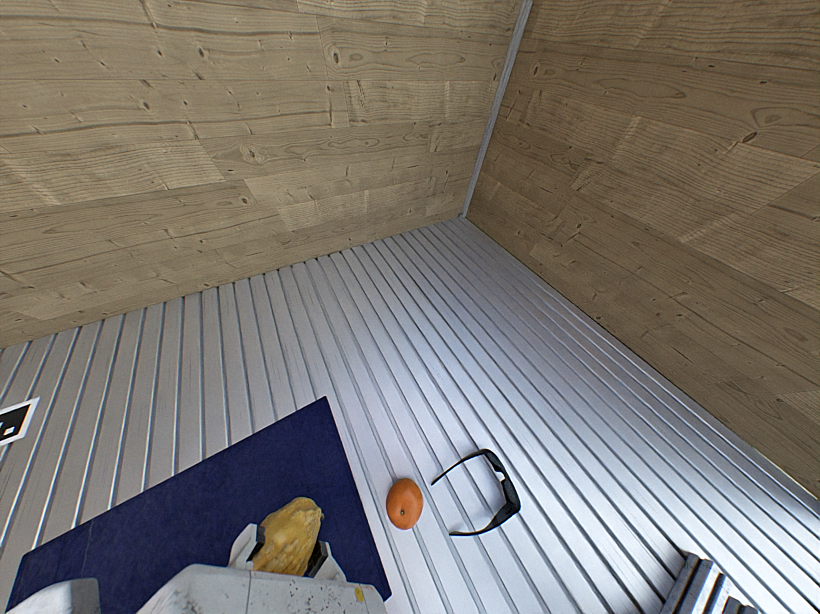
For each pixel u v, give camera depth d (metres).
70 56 0.271
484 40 0.482
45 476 0.347
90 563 0.295
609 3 0.376
